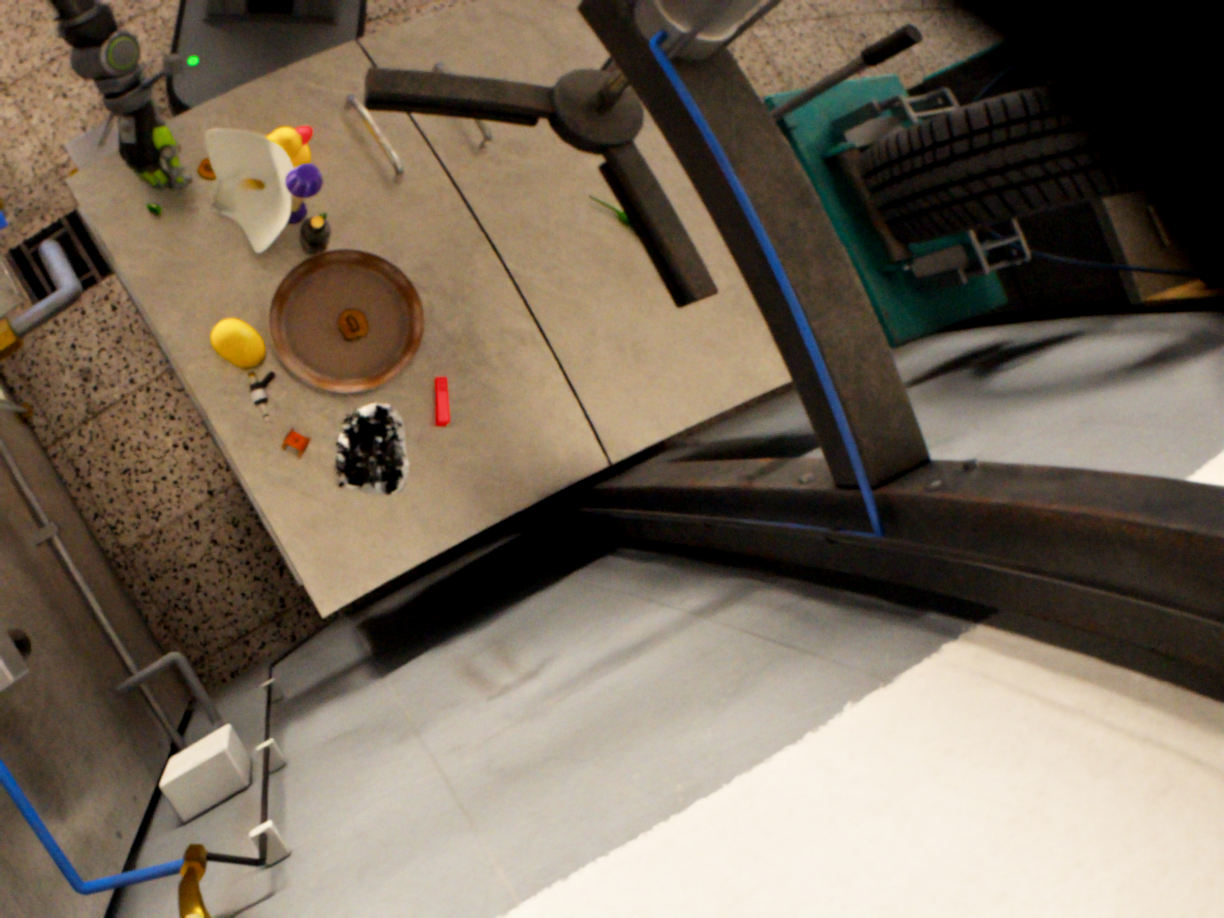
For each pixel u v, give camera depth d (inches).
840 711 21.28
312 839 33.36
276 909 29.47
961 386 44.41
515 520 67.96
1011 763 15.51
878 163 34.76
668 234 25.68
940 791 16.31
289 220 39.73
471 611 52.89
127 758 49.35
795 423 57.06
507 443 45.36
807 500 26.25
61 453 70.03
